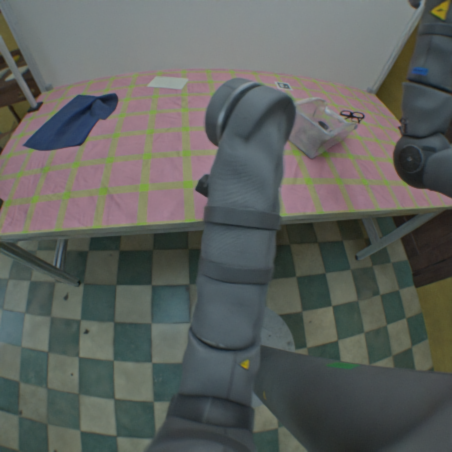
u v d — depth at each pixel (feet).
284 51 2.508
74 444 2.118
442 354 2.681
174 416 0.532
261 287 0.611
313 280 3.721
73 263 3.596
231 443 0.348
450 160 0.574
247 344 0.596
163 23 2.057
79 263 3.608
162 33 2.178
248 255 0.579
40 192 1.589
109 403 2.555
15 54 3.021
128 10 1.823
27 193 1.578
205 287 0.623
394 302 3.520
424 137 0.684
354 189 1.795
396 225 4.362
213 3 1.886
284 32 2.243
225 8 1.952
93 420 2.377
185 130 1.998
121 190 1.632
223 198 0.592
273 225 0.602
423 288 3.459
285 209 1.633
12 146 1.874
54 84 2.454
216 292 0.598
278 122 0.589
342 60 2.557
